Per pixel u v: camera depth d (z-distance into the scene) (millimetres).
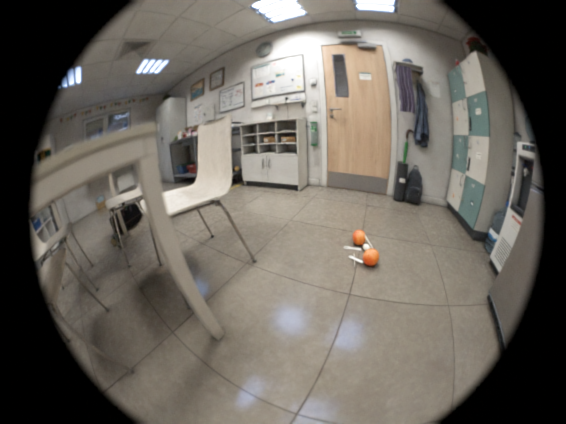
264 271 915
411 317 513
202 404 226
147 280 748
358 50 1340
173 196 817
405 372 289
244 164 2381
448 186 1470
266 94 2145
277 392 323
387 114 1584
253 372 396
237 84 2252
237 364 420
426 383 196
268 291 781
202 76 2473
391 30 942
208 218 1551
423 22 529
